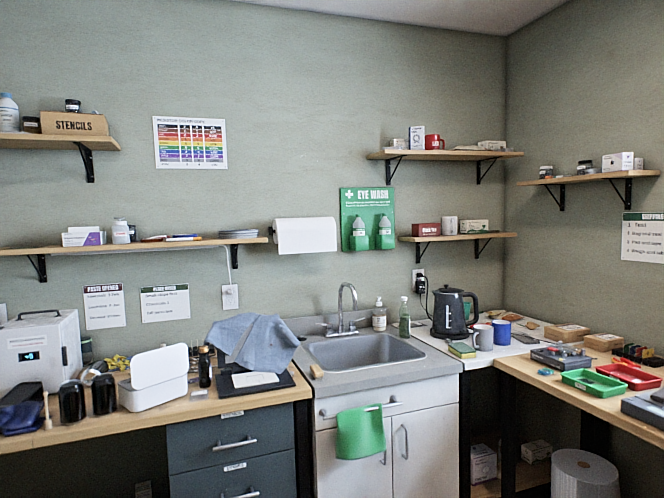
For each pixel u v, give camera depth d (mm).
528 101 2208
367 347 2012
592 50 1855
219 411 1331
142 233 1810
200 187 1872
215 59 1849
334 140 2057
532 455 2040
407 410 1584
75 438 1203
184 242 1671
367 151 2119
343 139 2072
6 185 1639
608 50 1787
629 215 1740
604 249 1855
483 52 2292
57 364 1431
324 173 2054
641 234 1699
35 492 1760
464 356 1663
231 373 1547
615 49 1759
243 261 1961
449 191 2295
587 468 1598
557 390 1378
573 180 1788
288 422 1437
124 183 1772
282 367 1589
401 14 2028
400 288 2245
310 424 1518
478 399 2476
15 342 1386
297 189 2017
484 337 1736
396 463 1587
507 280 2431
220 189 1900
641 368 1524
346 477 1522
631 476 1807
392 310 2240
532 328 2023
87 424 1232
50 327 1416
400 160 2034
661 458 1686
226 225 1922
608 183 1820
